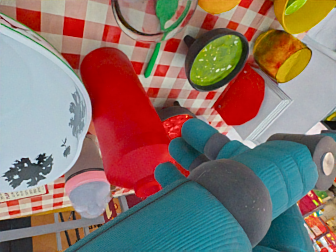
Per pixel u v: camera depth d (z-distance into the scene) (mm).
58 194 553
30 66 273
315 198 3817
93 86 269
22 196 496
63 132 307
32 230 670
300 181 56
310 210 3533
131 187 218
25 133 321
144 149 204
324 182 63
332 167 65
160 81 404
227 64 369
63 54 295
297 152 59
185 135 109
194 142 106
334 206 7614
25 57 262
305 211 3466
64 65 191
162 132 231
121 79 266
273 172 53
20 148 320
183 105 484
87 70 291
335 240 3612
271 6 374
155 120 239
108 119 232
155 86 408
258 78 437
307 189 58
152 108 257
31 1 236
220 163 52
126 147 205
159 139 216
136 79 285
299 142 65
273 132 835
